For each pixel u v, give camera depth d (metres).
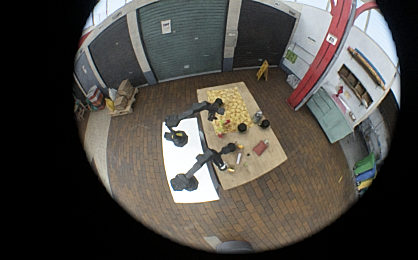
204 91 1.206
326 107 1.640
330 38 0.939
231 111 1.059
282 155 0.744
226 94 1.224
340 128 1.196
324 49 1.142
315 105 1.964
